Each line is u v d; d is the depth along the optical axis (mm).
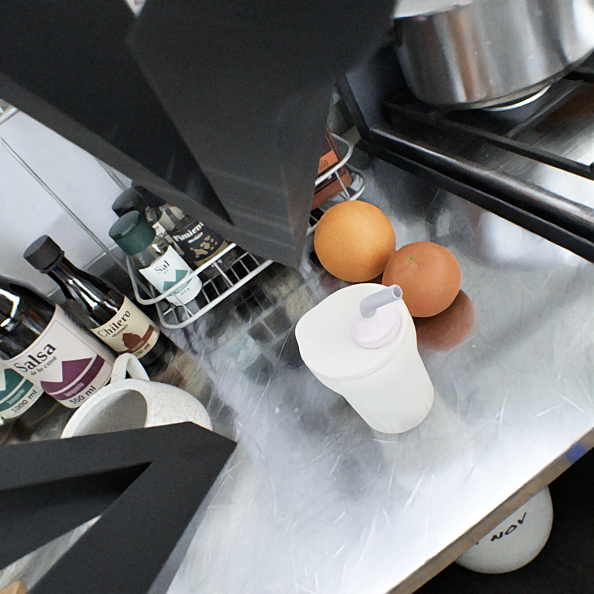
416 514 302
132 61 52
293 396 413
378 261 424
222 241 523
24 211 556
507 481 289
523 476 287
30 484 55
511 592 594
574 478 646
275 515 347
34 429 565
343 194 591
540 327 348
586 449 298
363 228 415
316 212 593
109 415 437
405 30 452
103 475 64
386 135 591
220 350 501
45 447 64
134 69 52
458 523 287
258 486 370
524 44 411
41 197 557
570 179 406
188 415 382
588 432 287
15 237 565
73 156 550
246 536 346
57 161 546
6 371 526
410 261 382
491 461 302
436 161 519
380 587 282
